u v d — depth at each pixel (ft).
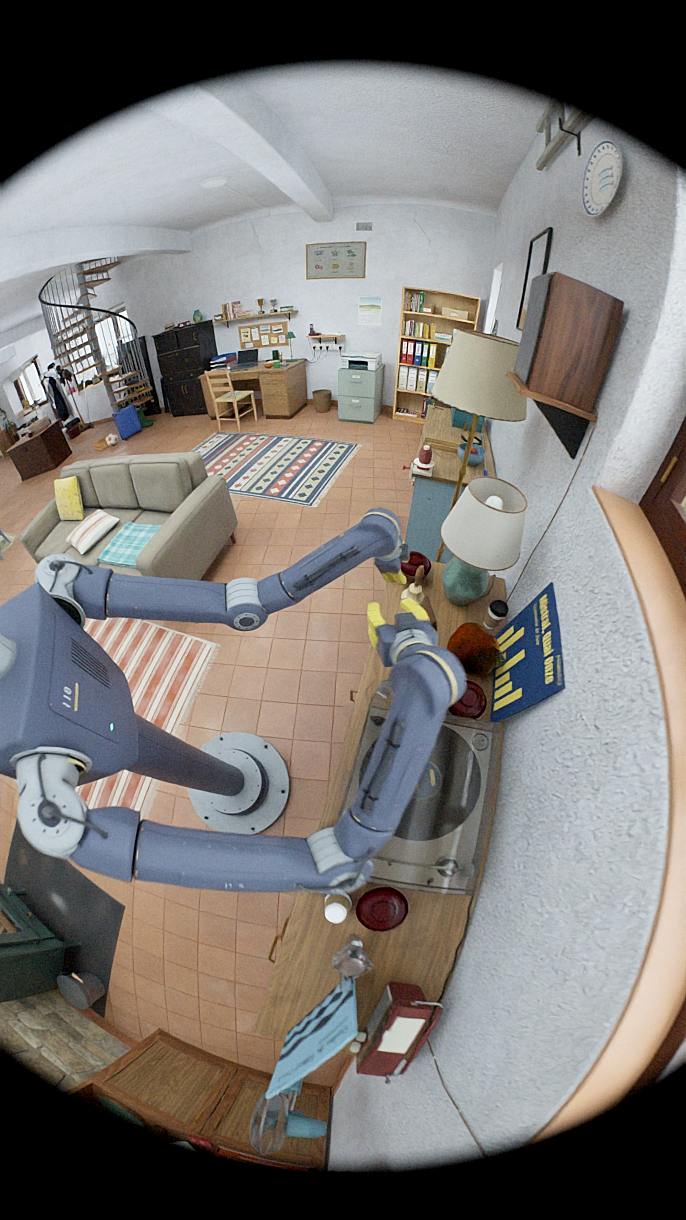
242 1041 1.724
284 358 11.772
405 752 1.308
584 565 1.980
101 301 8.234
